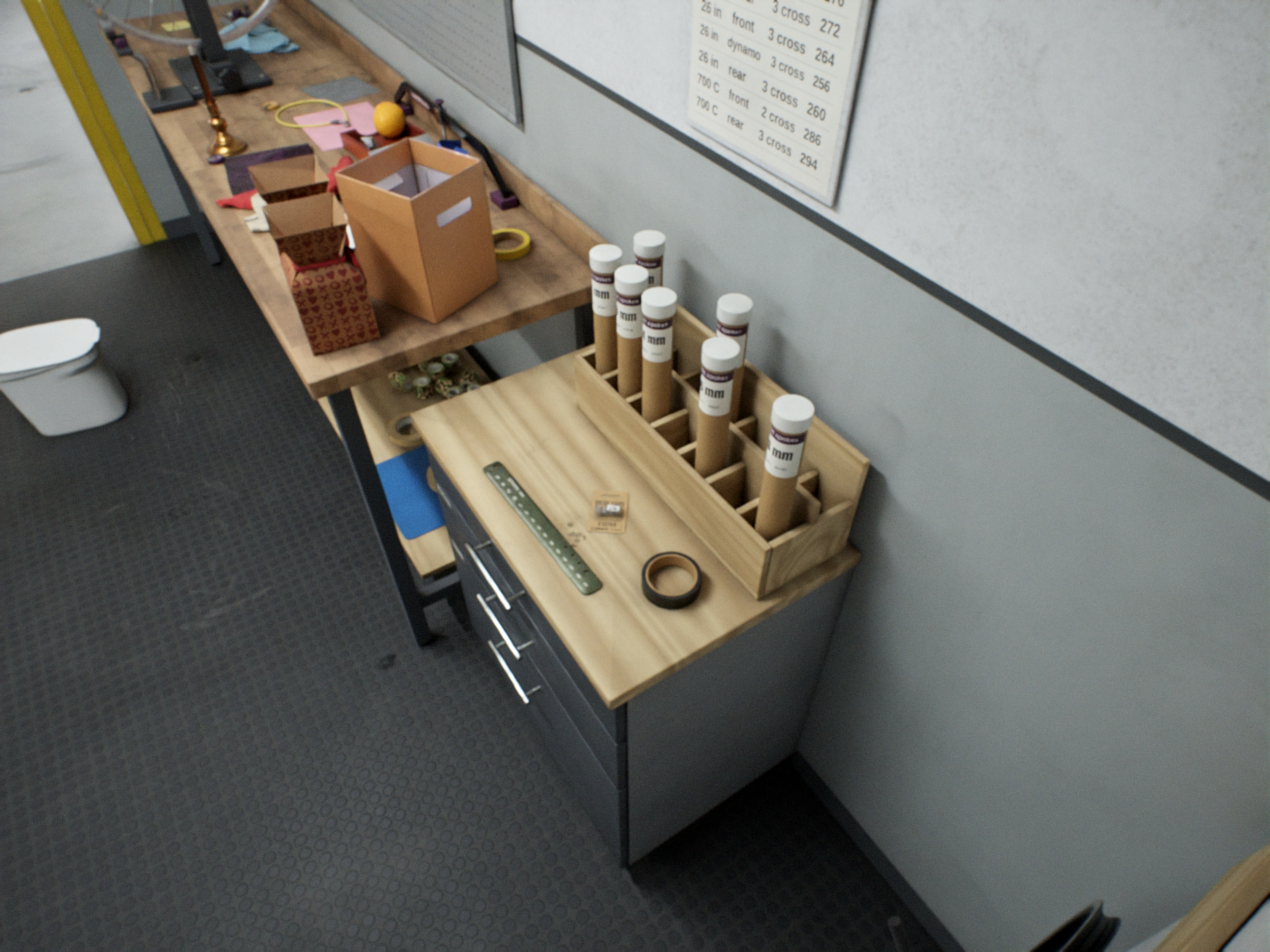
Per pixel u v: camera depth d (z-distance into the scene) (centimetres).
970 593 109.7
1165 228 70.0
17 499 239.8
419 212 133.9
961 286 90.7
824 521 115.8
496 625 145.1
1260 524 73.2
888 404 108.5
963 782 128.8
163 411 268.0
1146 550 84.2
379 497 165.3
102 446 256.0
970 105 81.0
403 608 194.5
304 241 128.5
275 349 292.3
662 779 140.1
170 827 172.8
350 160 189.3
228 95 226.2
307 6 264.2
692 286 138.2
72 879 165.4
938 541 111.0
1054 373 85.1
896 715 137.6
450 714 191.6
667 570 124.0
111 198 373.2
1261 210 63.5
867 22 86.6
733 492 126.0
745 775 166.8
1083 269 77.8
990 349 90.8
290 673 199.1
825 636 142.1
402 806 176.2
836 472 118.5
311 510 237.2
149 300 314.2
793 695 152.3
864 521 123.4
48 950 156.3
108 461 251.3
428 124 211.2
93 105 305.3
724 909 161.9
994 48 76.6
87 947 156.7
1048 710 105.9
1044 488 92.1
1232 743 84.7
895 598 124.6
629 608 119.0
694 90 115.2
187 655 202.6
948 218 88.6
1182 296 71.1
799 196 107.1
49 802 176.5
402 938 158.0
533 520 130.5
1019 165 79.1
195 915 160.7
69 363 243.0
